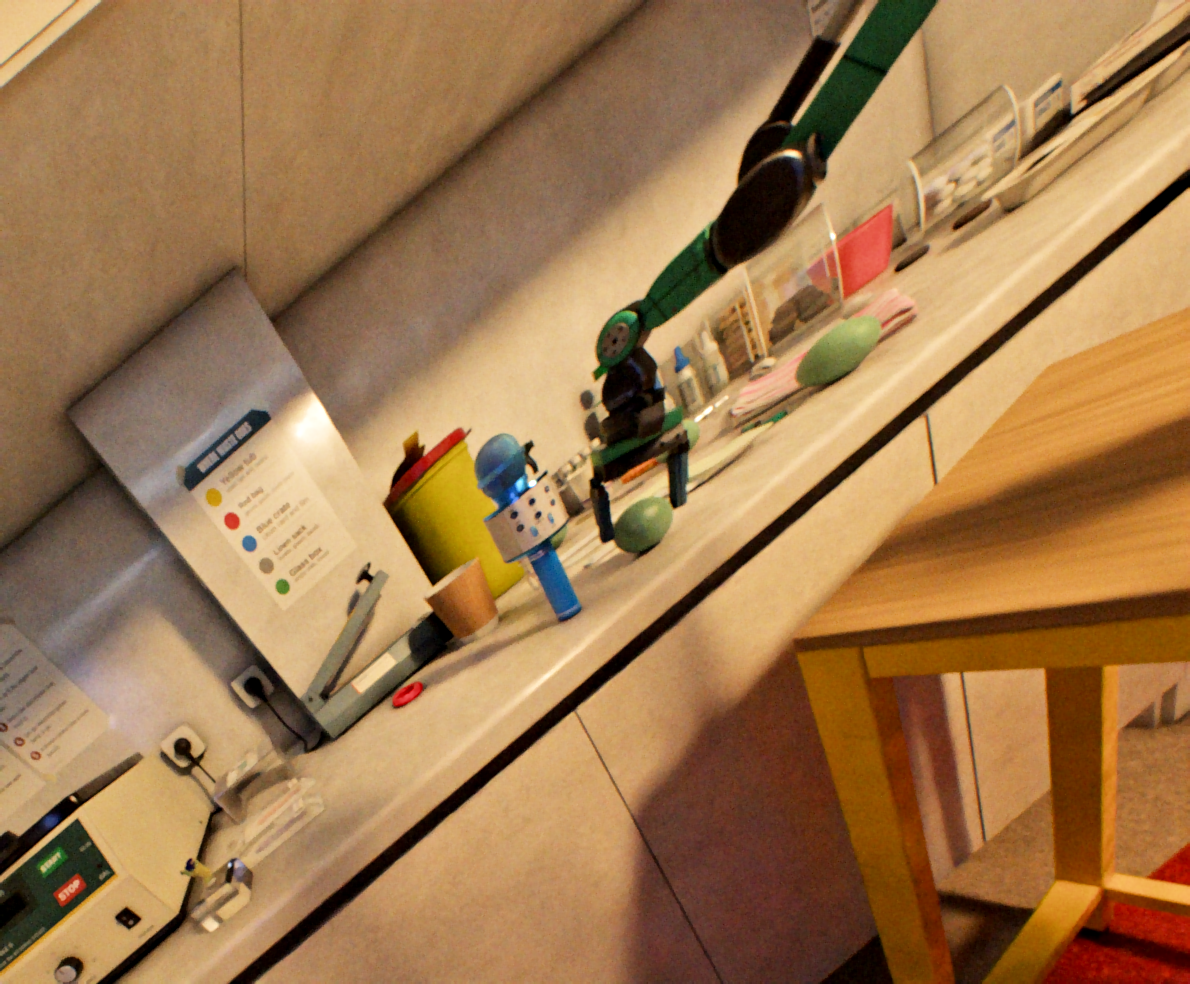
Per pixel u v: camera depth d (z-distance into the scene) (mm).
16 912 497
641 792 513
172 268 557
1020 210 541
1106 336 486
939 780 631
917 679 565
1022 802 692
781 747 543
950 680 579
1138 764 735
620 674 463
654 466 765
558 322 886
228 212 548
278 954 512
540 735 510
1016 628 245
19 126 355
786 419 515
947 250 615
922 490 487
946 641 272
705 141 858
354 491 737
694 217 890
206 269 595
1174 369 294
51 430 636
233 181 519
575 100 794
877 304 565
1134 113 523
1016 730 639
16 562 793
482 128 753
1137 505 241
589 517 794
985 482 328
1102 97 553
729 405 757
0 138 353
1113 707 485
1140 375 309
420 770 429
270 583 745
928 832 658
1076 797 543
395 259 798
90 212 441
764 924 629
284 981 472
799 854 605
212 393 658
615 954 577
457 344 856
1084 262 505
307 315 791
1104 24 772
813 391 528
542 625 520
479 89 674
